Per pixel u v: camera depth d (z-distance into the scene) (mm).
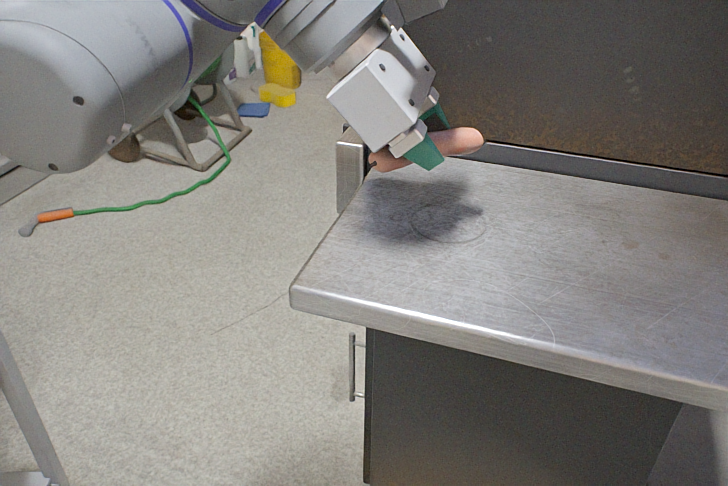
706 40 572
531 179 671
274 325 1693
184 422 1414
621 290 511
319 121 2868
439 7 418
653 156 646
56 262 1920
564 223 597
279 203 2240
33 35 346
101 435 1380
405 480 1102
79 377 1524
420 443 1031
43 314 1717
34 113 369
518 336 464
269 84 3105
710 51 576
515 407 913
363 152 762
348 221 594
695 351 452
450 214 608
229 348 1616
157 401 1464
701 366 440
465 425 970
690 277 527
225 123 2753
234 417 1428
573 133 660
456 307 490
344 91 467
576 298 502
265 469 1313
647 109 623
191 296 1791
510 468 992
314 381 1524
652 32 583
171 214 2166
